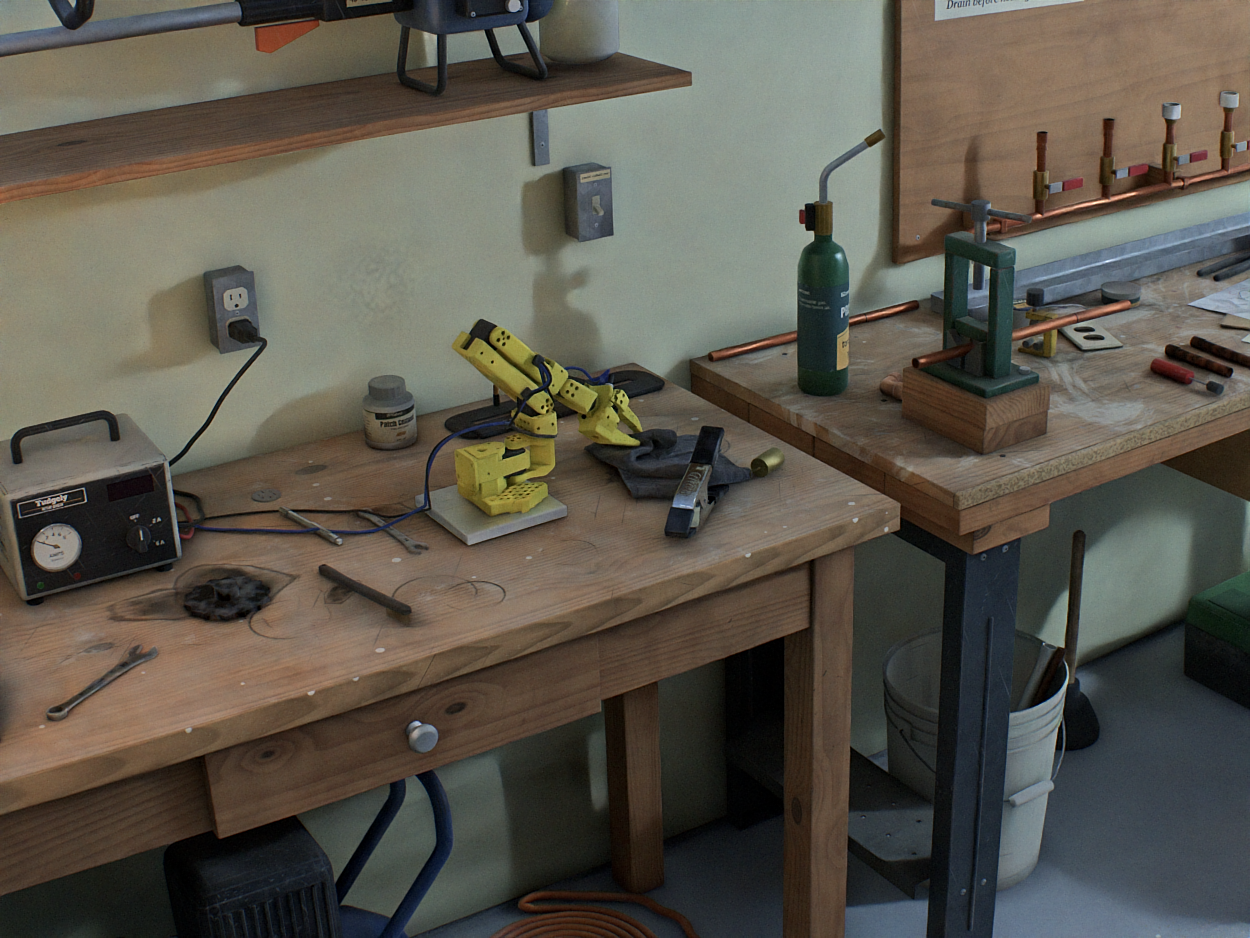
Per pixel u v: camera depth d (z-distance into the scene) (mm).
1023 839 2803
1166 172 3104
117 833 1766
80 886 2401
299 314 2373
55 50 2097
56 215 2151
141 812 1775
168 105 2196
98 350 2227
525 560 2075
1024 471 2321
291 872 2112
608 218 2550
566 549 2100
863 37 2779
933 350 2759
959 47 2867
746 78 2676
